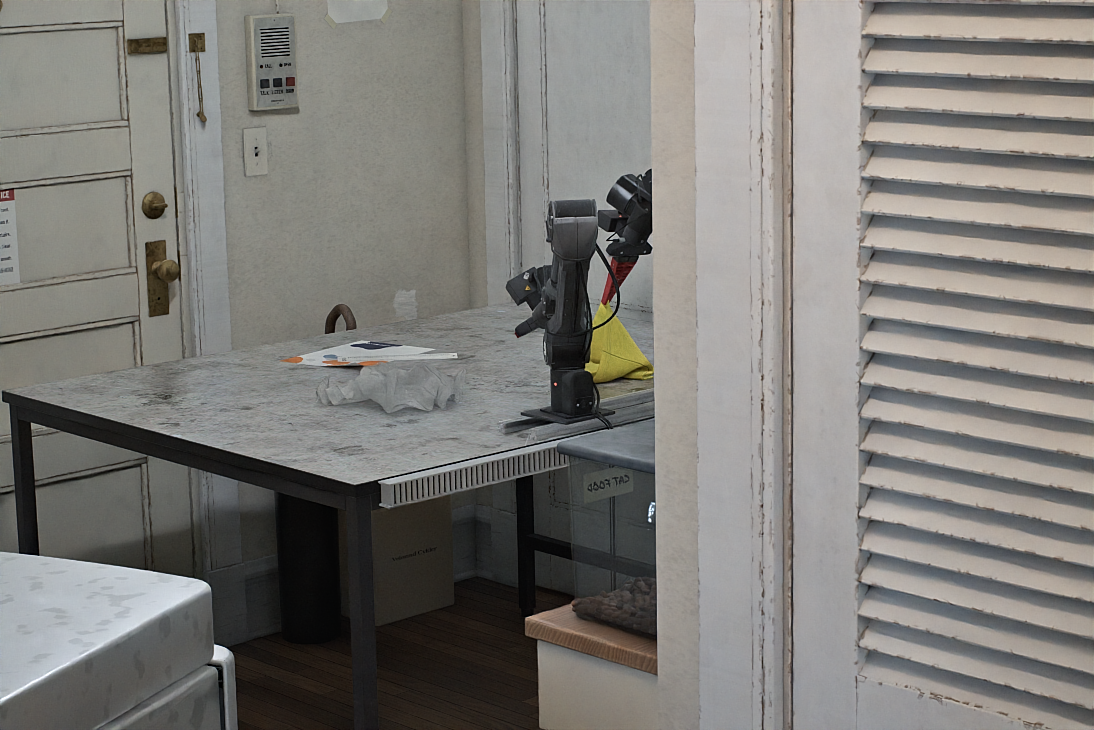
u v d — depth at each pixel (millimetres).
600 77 5720
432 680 5457
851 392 2316
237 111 5582
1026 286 2160
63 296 5317
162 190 5467
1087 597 2153
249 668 5570
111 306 5410
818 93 2291
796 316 2354
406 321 5562
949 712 2287
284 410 4604
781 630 2425
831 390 2335
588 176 5801
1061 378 2136
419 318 5599
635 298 5736
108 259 5402
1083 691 2180
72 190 5312
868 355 2314
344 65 5790
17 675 2508
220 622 5707
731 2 2328
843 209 2289
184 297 5543
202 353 5572
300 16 5677
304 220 5764
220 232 5568
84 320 5363
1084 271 2102
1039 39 2100
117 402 4711
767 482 2388
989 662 2258
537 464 4248
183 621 2761
